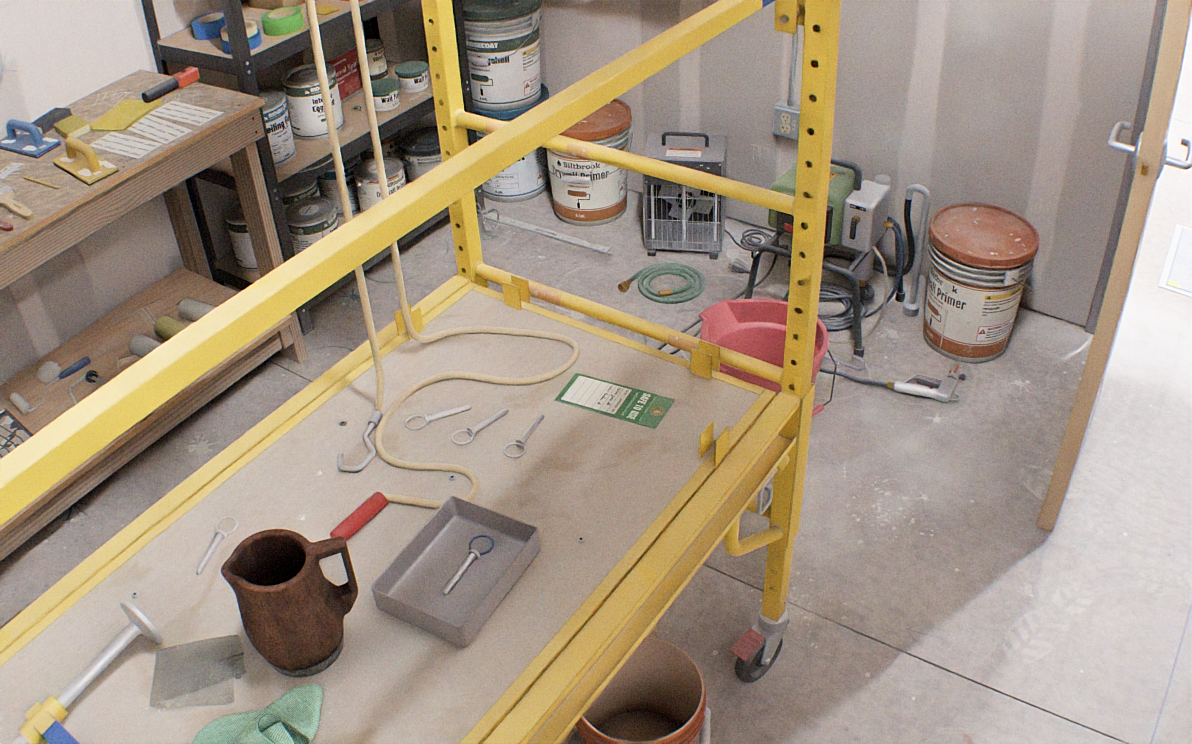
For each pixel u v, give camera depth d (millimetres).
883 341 3075
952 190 3106
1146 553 2349
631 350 1824
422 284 3427
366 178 3389
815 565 2400
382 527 1508
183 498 1565
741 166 3519
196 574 1440
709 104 3454
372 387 1772
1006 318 2886
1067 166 2839
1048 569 2338
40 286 2830
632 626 1463
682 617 2300
